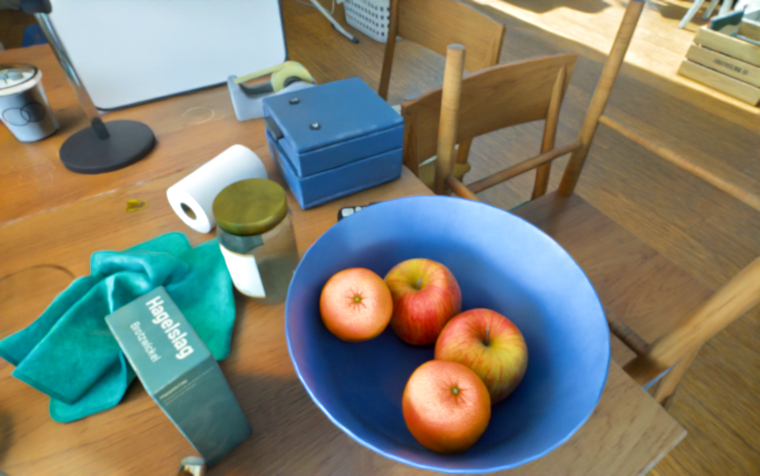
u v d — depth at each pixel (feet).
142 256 1.422
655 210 5.588
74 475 1.120
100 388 1.273
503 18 10.457
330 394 1.020
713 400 3.810
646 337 2.261
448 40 3.574
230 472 1.132
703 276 4.816
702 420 3.683
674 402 3.790
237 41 2.532
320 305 1.179
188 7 2.293
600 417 1.252
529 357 1.249
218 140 2.220
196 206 1.620
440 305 1.217
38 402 1.252
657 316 2.356
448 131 2.009
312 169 1.718
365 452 1.173
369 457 1.164
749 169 6.264
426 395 0.964
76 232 1.738
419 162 2.569
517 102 2.791
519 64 2.589
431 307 1.211
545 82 2.770
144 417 1.228
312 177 1.744
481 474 1.140
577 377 1.051
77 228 1.754
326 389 1.024
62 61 1.815
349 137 1.709
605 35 9.808
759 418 3.705
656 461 1.174
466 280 1.452
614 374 1.348
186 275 1.518
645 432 1.225
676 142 6.732
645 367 1.497
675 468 3.412
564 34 9.804
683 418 3.692
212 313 1.446
